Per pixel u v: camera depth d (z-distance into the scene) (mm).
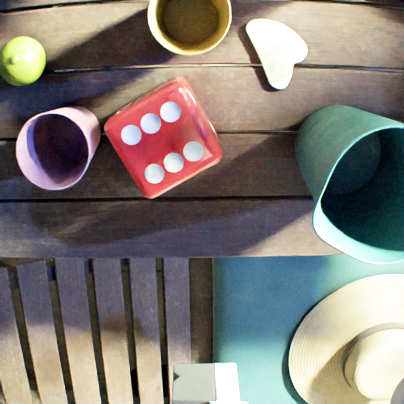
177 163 523
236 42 571
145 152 517
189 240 639
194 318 1154
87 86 584
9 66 519
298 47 566
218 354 1139
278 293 1079
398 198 520
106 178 616
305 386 1133
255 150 608
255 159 611
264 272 1065
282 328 1106
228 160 611
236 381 116
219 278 1084
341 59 576
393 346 1012
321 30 567
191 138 513
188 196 624
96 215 629
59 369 1010
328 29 566
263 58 571
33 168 531
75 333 1009
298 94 589
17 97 587
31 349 969
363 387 1041
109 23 564
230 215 630
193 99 533
